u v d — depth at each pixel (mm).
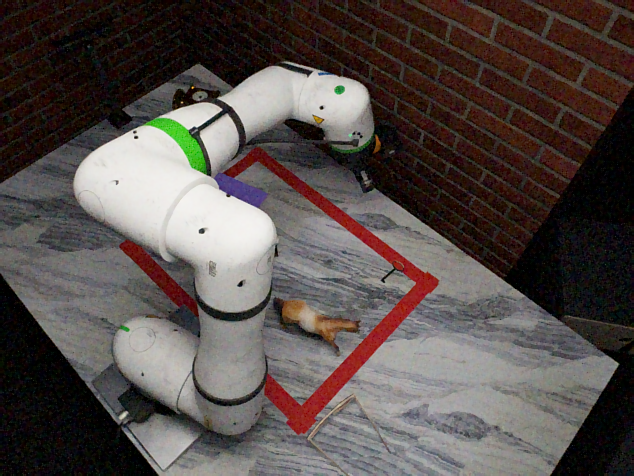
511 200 1440
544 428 1087
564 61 1068
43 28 1735
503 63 1178
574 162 1209
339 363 1165
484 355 1179
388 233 1367
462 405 1114
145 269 1297
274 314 1232
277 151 1527
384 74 1484
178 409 928
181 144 699
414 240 1355
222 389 784
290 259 1318
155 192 608
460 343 1195
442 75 1332
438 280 1288
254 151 1526
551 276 1503
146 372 891
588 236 1499
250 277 618
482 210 1555
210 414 840
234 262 593
